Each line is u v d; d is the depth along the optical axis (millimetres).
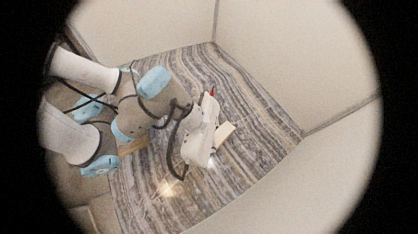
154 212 301
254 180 380
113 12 406
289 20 351
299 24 328
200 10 620
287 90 499
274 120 521
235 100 561
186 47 783
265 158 424
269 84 582
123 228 260
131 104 185
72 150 145
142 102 178
